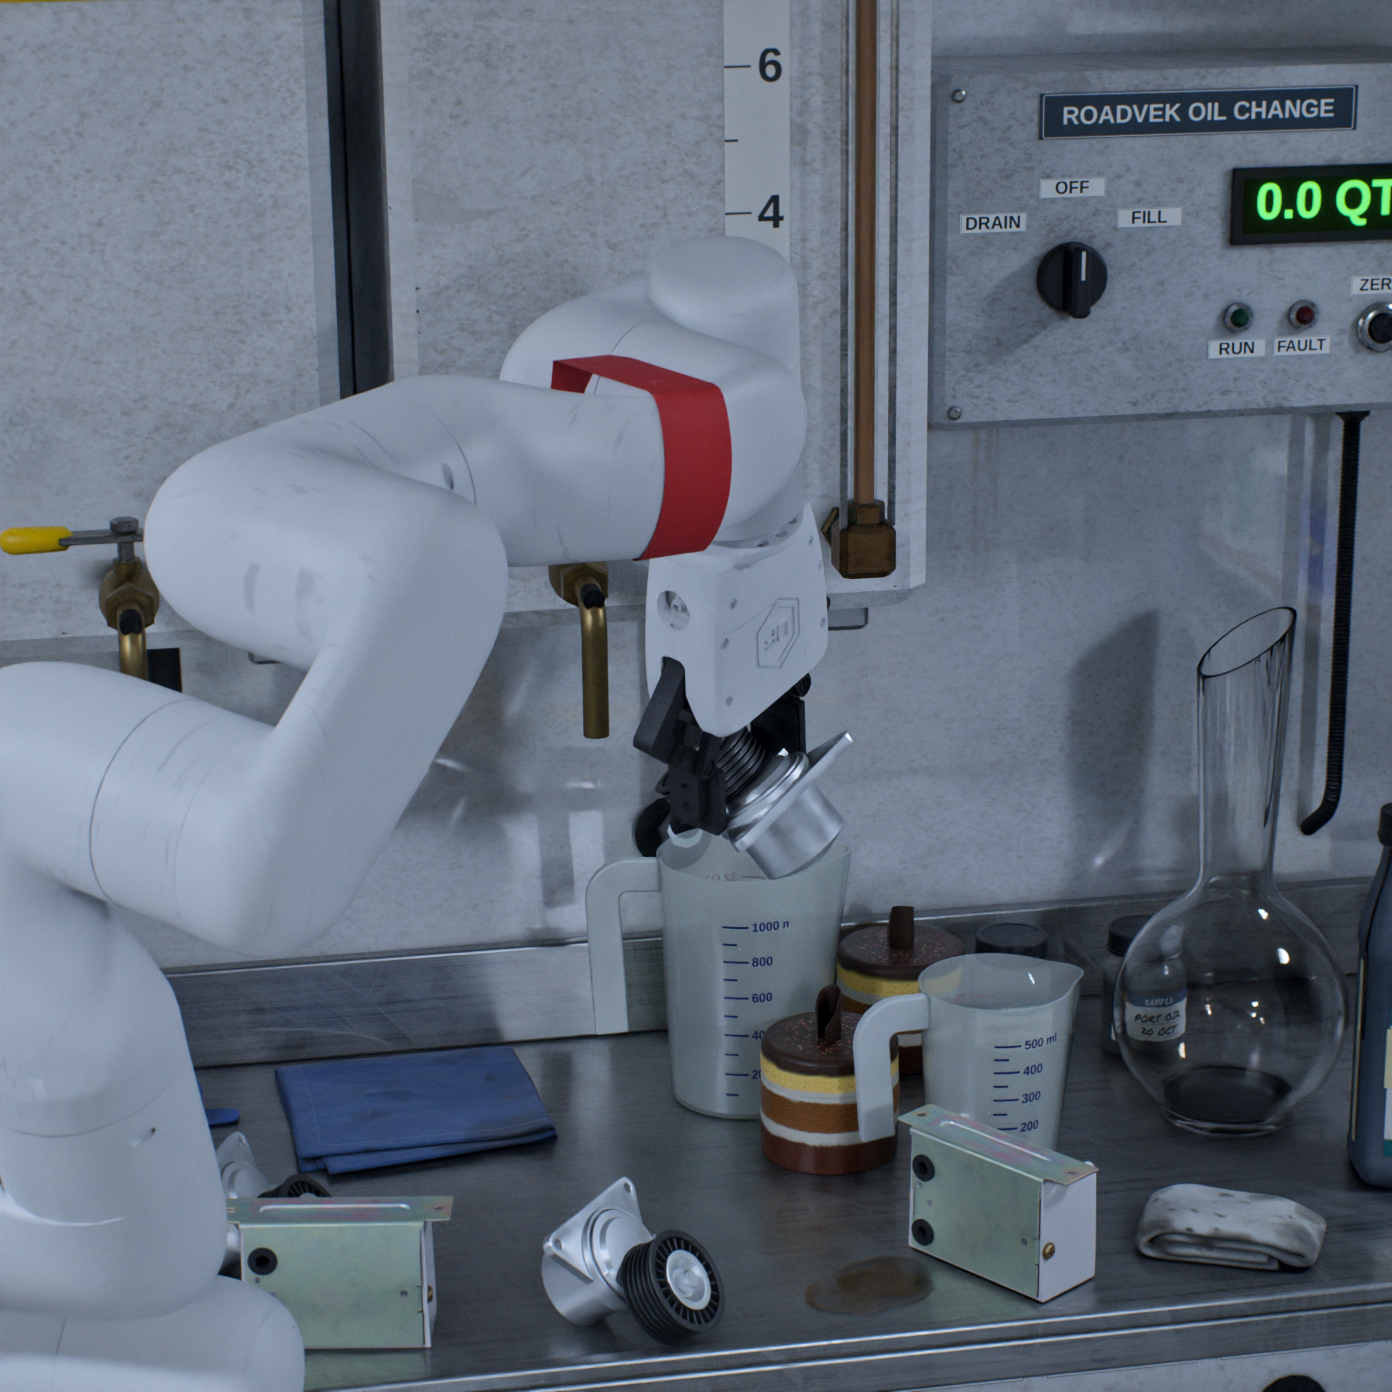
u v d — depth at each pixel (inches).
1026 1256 73.68
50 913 49.95
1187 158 80.54
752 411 57.12
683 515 56.18
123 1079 50.03
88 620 71.18
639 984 88.27
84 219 68.72
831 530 72.35
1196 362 82.11
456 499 50.02
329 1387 69.39
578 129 70.14
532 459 54.61
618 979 83.53
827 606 68.32
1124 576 88.24
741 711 65.00
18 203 68.37
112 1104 50.12
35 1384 54.68
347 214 81.50
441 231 70.21
